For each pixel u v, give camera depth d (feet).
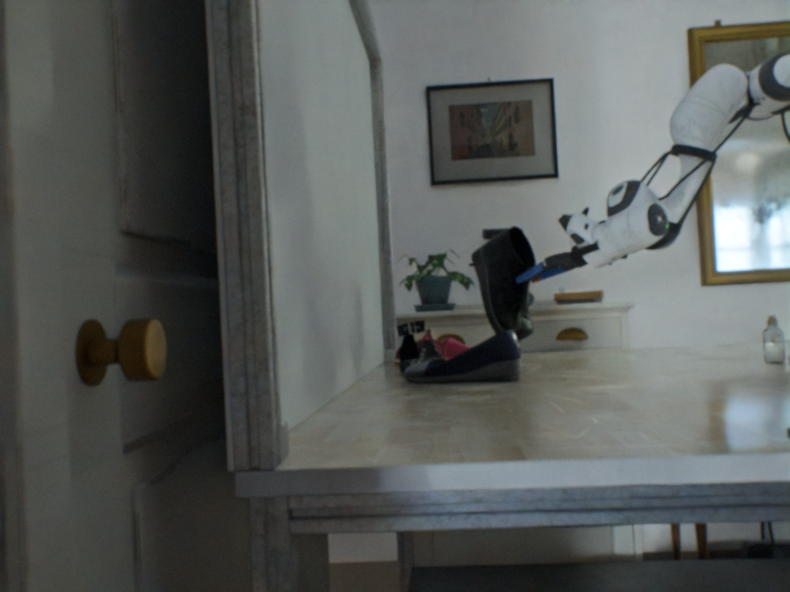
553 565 7.911
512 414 3.525
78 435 2.008
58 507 1.777
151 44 2.765
